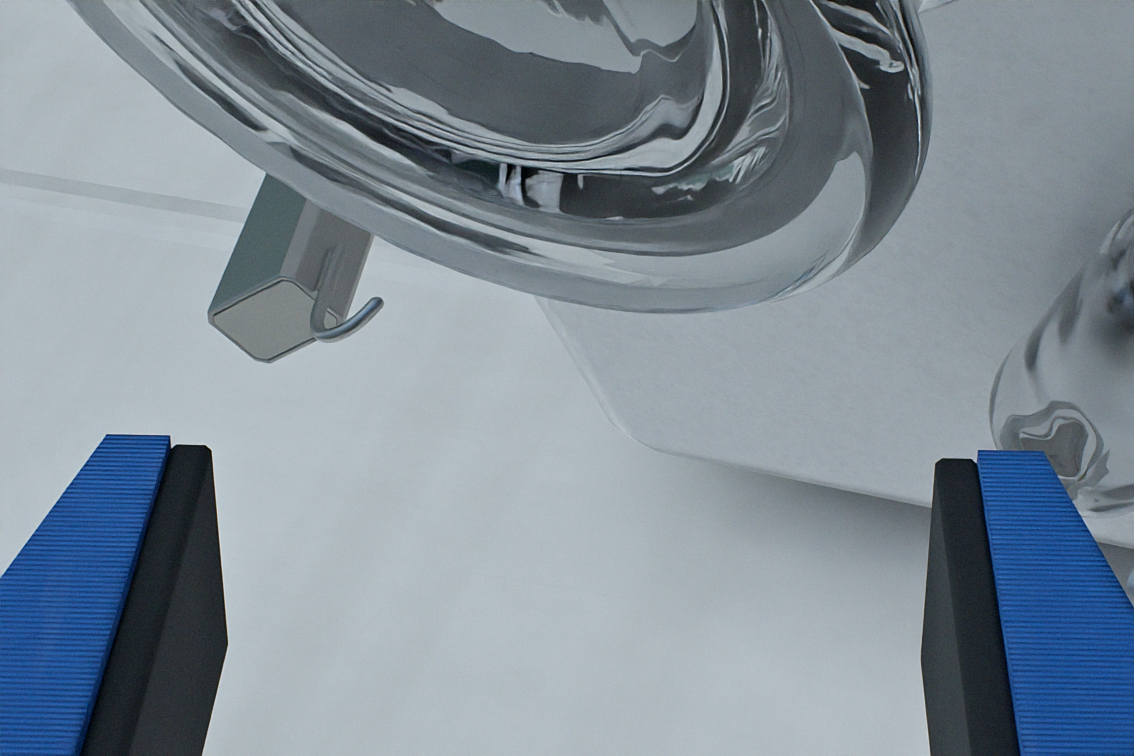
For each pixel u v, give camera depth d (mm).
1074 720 116
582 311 635
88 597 124
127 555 126
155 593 125
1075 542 127
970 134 510
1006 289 548
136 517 129
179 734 127
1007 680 119
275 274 430
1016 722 116
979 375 580
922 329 575
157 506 130
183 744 129
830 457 640
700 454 671
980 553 127
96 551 127
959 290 556
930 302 564
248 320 439
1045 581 124
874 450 628
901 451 622
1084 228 518
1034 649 120
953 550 127
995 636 121
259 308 436
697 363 631
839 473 644
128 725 117
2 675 119
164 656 123
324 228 438
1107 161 498
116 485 131
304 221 437
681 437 665
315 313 426
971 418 596
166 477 133
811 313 589
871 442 625
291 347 442
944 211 535
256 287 432
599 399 674
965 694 118
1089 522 611
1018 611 122
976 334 567
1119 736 115
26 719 116
